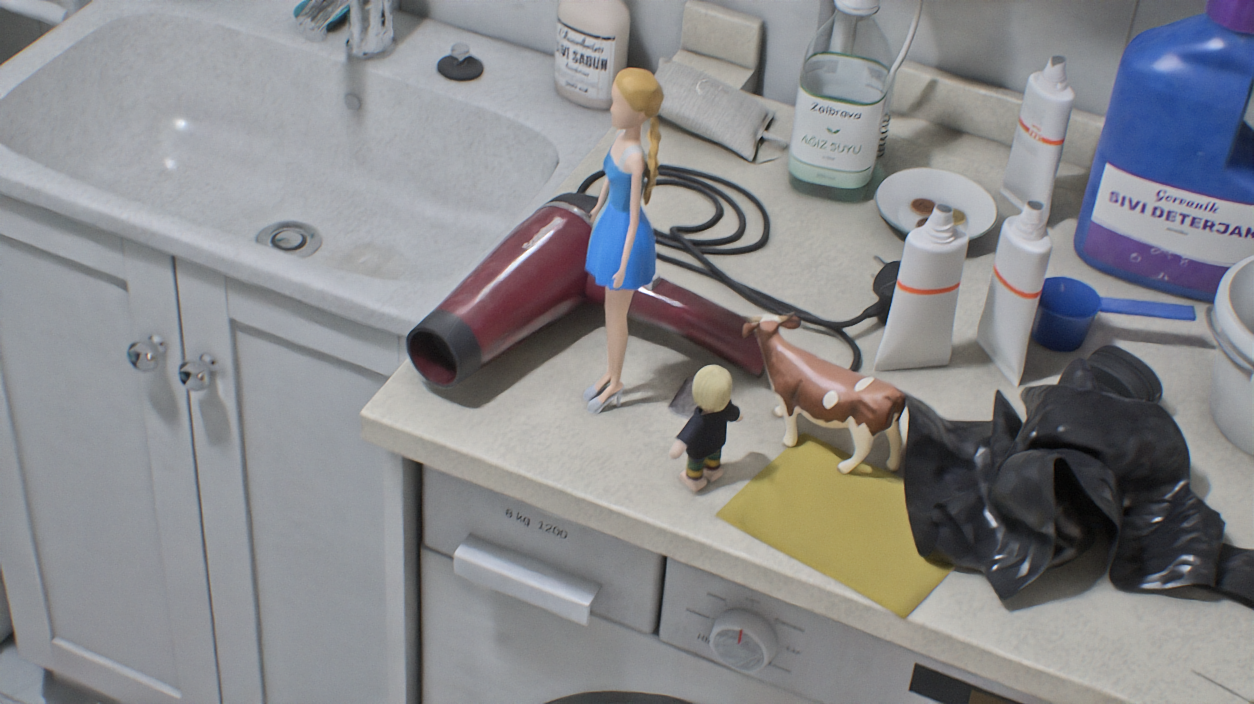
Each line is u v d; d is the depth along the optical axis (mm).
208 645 2092
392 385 1487
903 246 1670
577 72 1895
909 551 1382
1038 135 1654
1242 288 1505
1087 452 1392
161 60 2040
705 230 1669
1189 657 1323
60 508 2079
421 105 1947
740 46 1868
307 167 2031
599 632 1564
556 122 1894
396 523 1567
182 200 1987
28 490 2086
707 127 1751
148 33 2022
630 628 1547
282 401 1814
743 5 1861
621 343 1435
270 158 2042
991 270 1652
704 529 1388
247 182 2019
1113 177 1600
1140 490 1423
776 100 1907
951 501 1380
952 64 1799
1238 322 1435
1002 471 1330
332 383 1768
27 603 2205
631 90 1292
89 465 2010
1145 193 1590
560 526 1504
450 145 1956
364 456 1808
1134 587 1366
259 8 2025
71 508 2070
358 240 1956
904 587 1355
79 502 2057
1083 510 1406
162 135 2054
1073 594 1362
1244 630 1346
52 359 1932
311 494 1875
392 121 1973
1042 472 1305
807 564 1366
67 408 1969
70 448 2007
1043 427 1380
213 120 2061
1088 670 1308
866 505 1416
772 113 1802
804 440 1467
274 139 2043
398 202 1996
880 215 1704
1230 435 1494
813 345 1558
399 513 1558
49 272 1854
